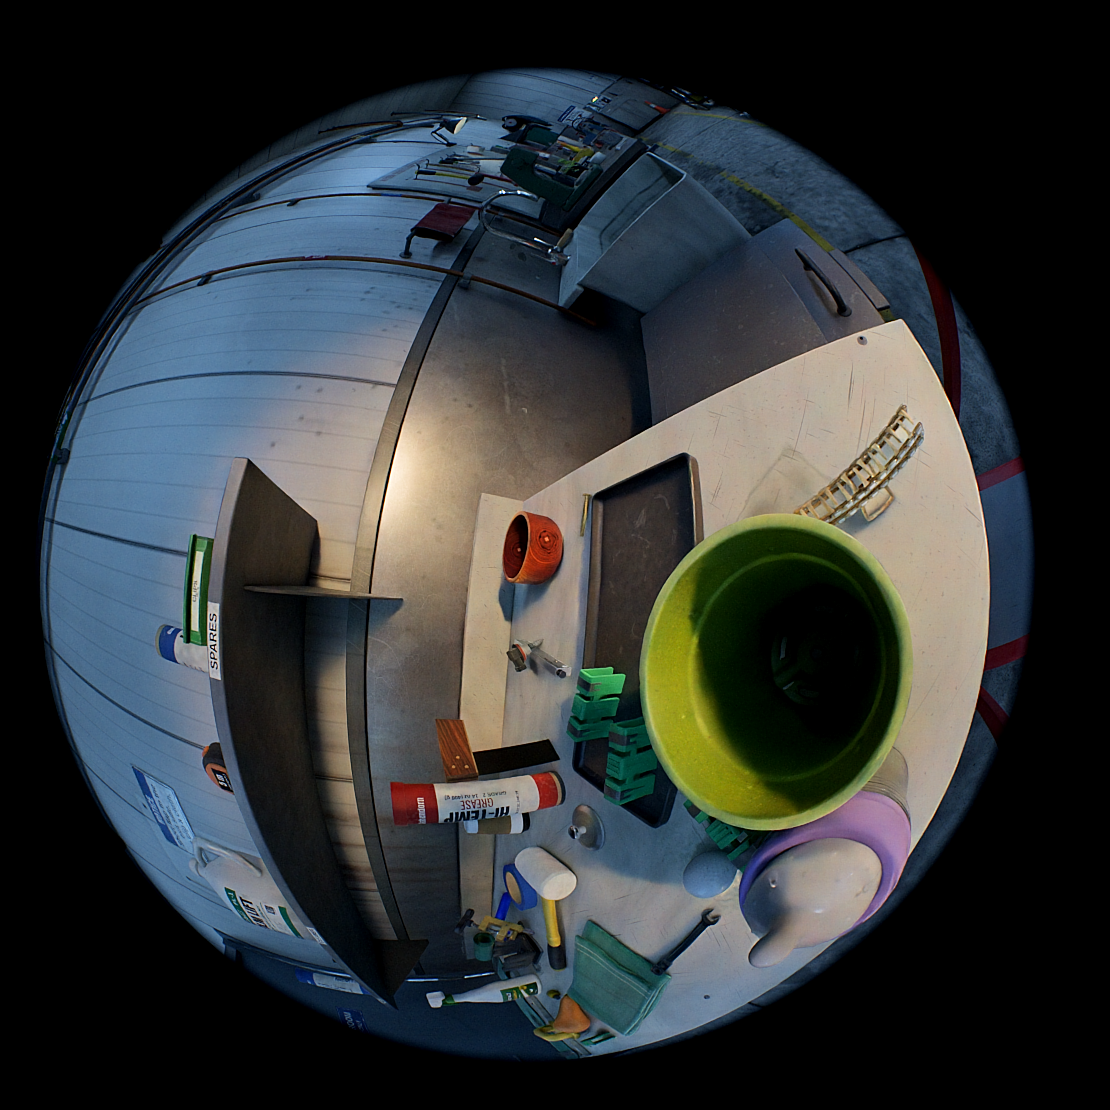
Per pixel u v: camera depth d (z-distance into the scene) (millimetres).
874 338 71
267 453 417
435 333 570
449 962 394
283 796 238
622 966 120
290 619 363
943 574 55
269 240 297
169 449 290
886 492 93
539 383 679
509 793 319
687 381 499
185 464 319
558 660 417
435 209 475
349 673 472
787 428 159
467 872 494
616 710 290
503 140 779
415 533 544
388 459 524
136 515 245
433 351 568
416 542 544
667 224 352
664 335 553
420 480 552
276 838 171
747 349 361
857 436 108
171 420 281
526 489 646
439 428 571
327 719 443
